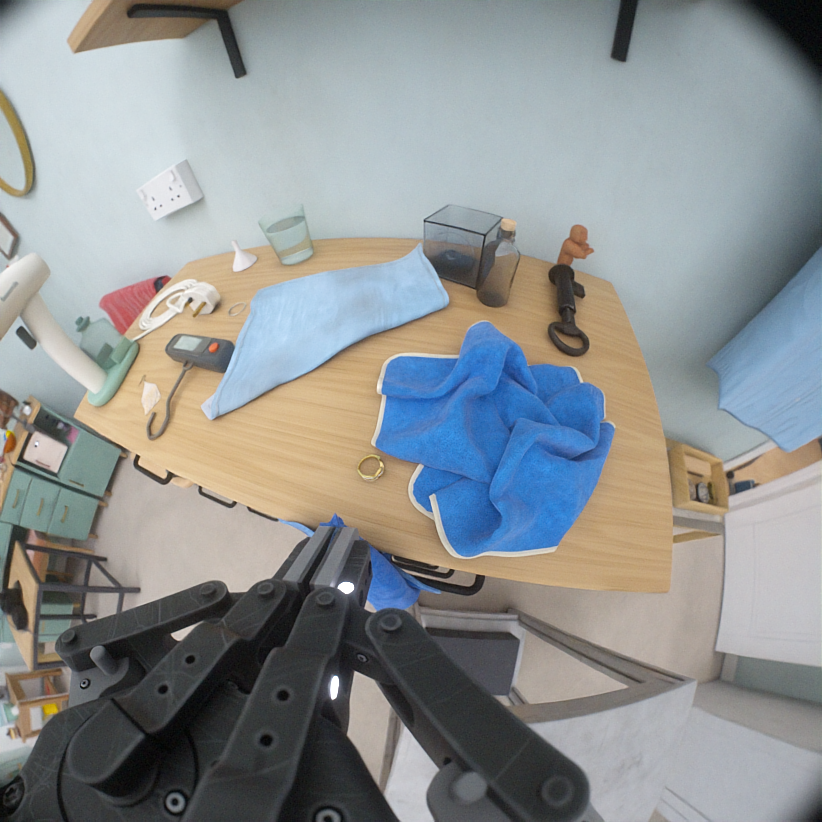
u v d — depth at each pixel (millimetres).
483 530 169
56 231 312
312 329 279
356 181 290
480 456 176
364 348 262
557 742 145
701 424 427
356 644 53
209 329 318
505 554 169
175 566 1064
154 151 208
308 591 75
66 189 206
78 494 1003
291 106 179
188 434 246
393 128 205
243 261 371
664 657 587
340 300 297
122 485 1300
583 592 837
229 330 308
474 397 193
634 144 106
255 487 213
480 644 642
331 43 94
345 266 336
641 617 718
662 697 128
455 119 176
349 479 208
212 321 325
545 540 168
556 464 157
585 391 173
